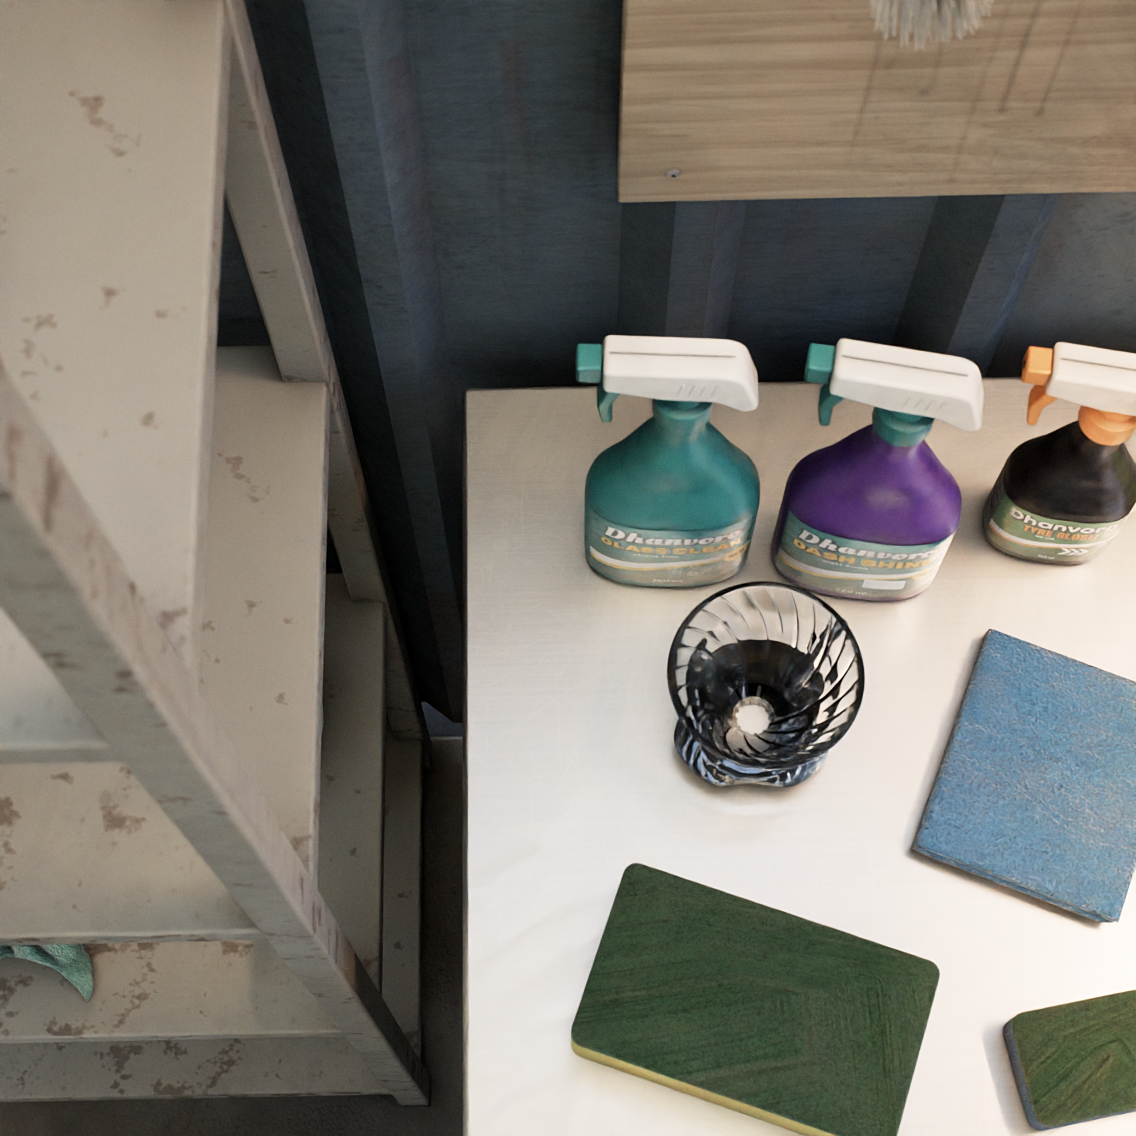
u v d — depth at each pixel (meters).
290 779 1.135
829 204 1.170
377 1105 1.961
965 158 1.052
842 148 1.041
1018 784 1.179
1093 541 1.212
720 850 1.188
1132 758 1.186
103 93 0.856
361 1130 1.952
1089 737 1.191
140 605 0.666
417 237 1.177
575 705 1.223
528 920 1.174
